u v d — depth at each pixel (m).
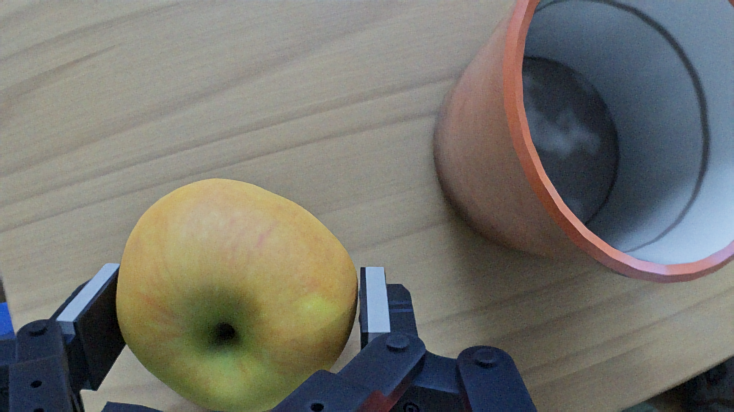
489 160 0.122
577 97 0.193
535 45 0.177
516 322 0.196
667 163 0.155
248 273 0.127
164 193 0.195
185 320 0.131
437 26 0.199
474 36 0.199
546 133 0.192
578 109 0.193
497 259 0.196
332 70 0.198
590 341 0.196
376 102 0.198
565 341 0.196
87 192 0.195
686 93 0.141
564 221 0.101
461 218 0.192
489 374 0.103
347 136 0.197
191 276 0.126
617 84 0.175
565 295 0.196
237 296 0.128
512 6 0.109
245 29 0.198
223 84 0.197
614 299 0.197
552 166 0.192
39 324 0.116
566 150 0.192
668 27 0.131
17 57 0.196
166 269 0.126
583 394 0.195
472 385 0.100
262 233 0.132
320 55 0.198
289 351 0.131
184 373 0.137
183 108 0.197
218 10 0.198
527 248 0.149
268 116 0.197
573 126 0.192
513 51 0.102
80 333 0.124
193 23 0.198
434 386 0.108
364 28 0.198
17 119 0.195
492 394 0.097
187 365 0.136
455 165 0.160
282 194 0.196
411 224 0.196
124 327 0.135
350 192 0.196
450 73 0.198
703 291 0.197
